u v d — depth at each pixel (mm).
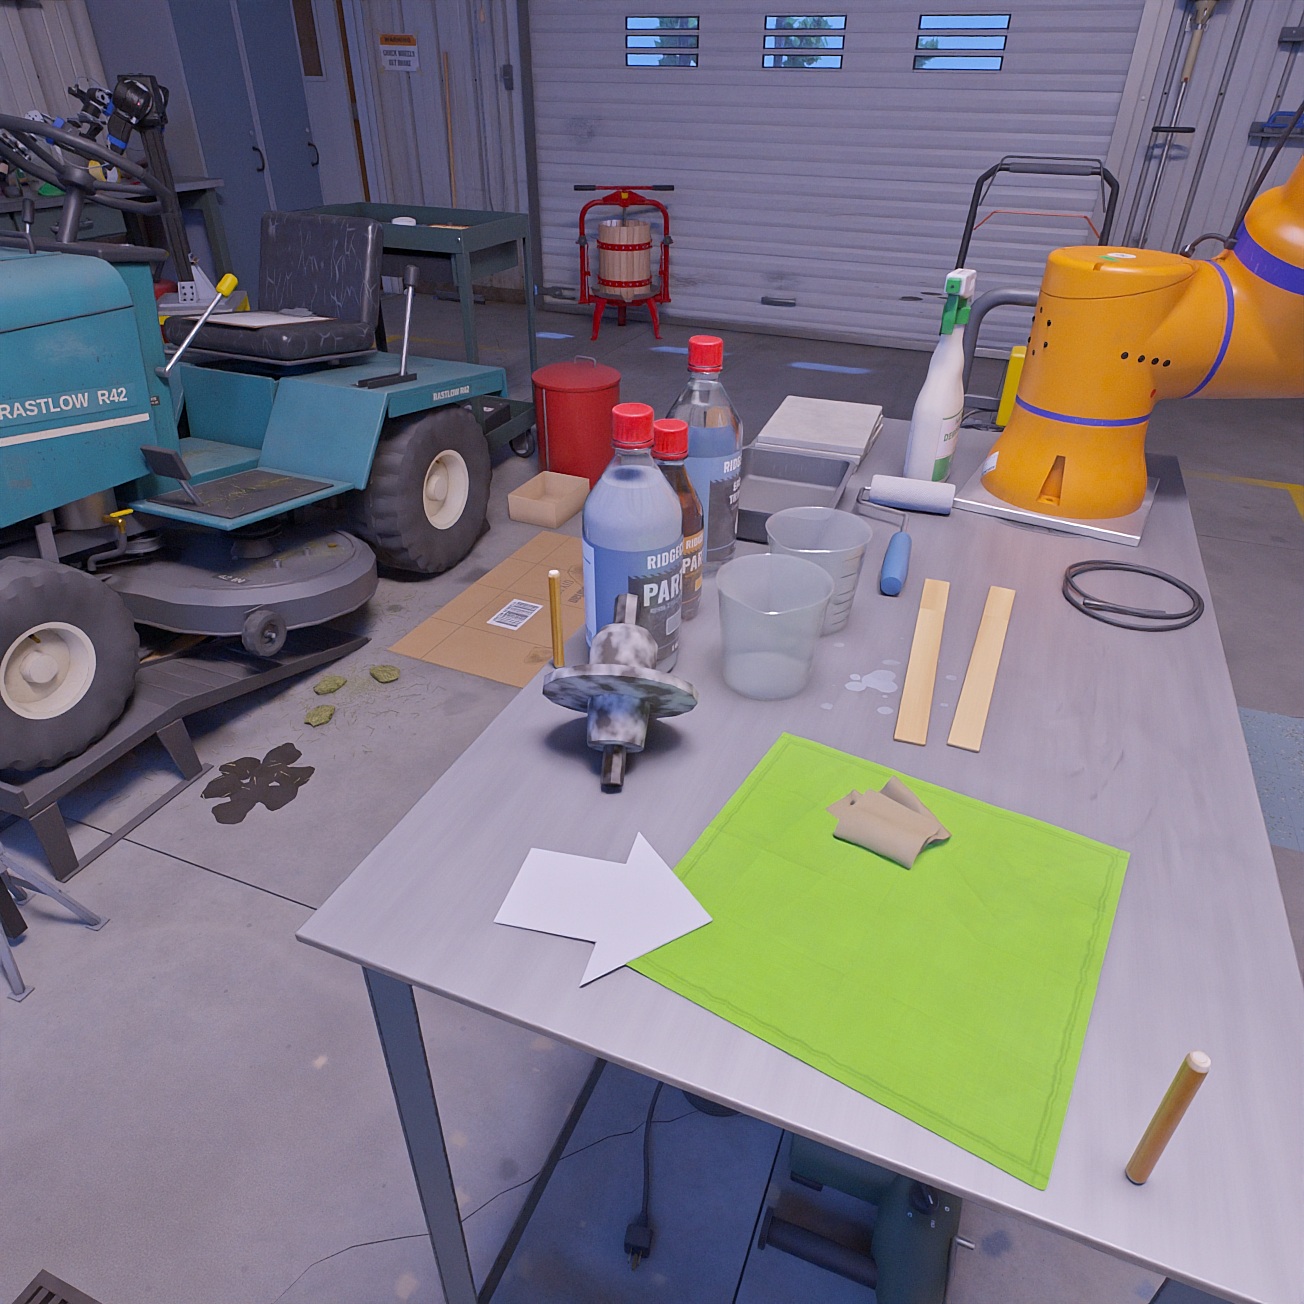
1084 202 4384
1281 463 3569
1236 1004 541
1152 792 701
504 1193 1207
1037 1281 1127
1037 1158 461
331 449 2244
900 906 599
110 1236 1157
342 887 609
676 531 759
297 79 4351
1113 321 1004
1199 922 593
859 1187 1156
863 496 1190
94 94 3364
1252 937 584
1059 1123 477
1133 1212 441
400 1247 1150
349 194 5799
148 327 1916
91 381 1737
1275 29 3886
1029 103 4281
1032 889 612
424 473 2462
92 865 1692
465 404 3337
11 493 1643
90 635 1665
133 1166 1230
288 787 1881
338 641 2313
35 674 1599
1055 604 951
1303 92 3952
